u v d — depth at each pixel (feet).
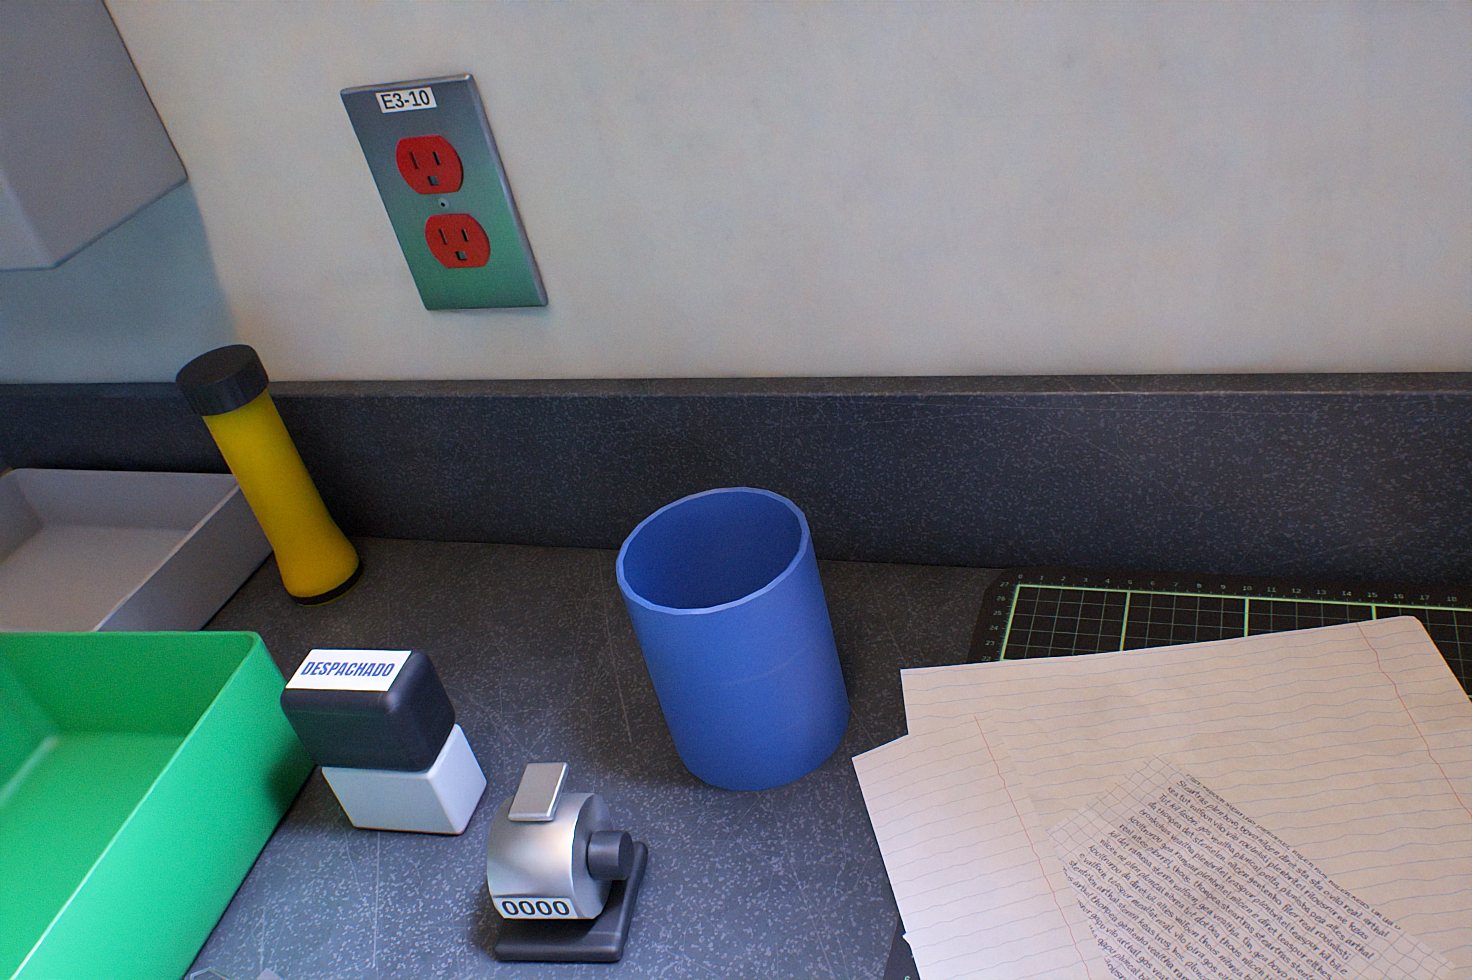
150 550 2.574
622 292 1.982
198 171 2.112
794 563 1.585
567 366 2.113
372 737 1.668
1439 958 1.321
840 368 1.937
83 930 1.514
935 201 1.718
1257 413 1.691
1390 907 1.384
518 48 1.780
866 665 1.884
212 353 2.135
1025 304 1.769
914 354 1.878
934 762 1.690
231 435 2.110
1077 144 1.608
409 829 1.798
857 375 1.935
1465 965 1.310
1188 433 1.743
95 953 1.530
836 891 1.574
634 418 2.056
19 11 1.823
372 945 1.660
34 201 1.853
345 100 1.907
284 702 1.678
